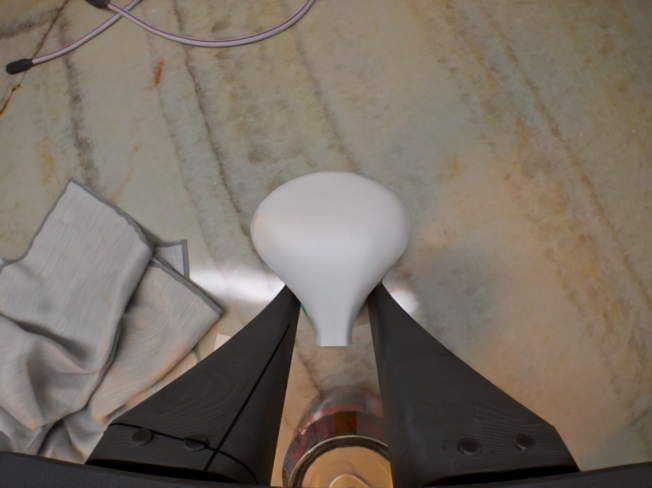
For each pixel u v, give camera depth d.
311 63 0.299
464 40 0.297
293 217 0.101
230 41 0.299
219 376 0.094
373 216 0.100
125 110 0.300
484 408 0.081
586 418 0.249
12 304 0.270
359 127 0.289
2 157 0.301
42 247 0.284
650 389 0.249
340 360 0.264
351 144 0.287
